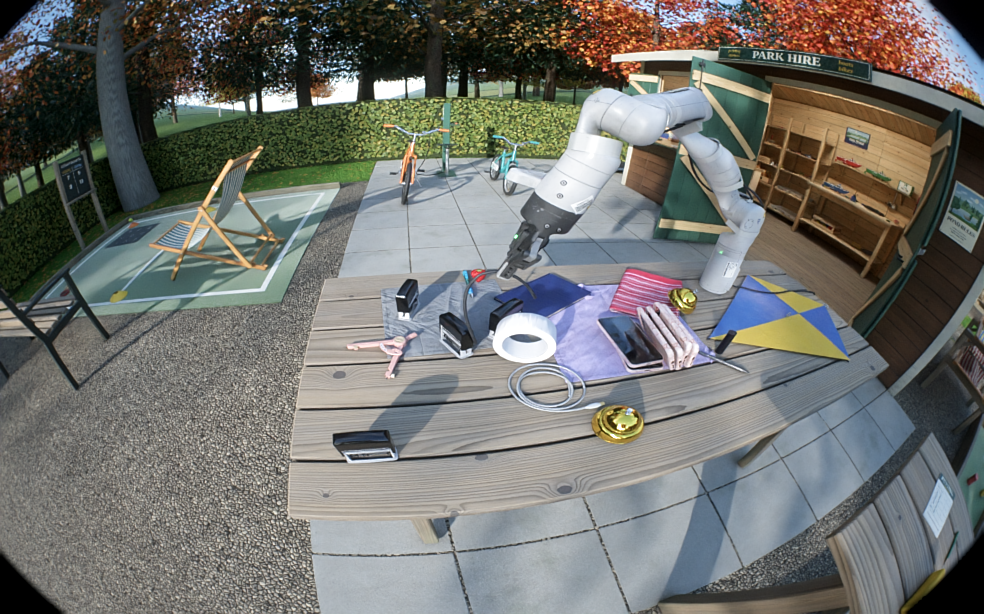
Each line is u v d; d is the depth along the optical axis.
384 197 3.655
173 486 0.872
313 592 0.637
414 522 0.736
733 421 0.544
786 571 0.572
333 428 0.529
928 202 0.758
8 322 0.775
